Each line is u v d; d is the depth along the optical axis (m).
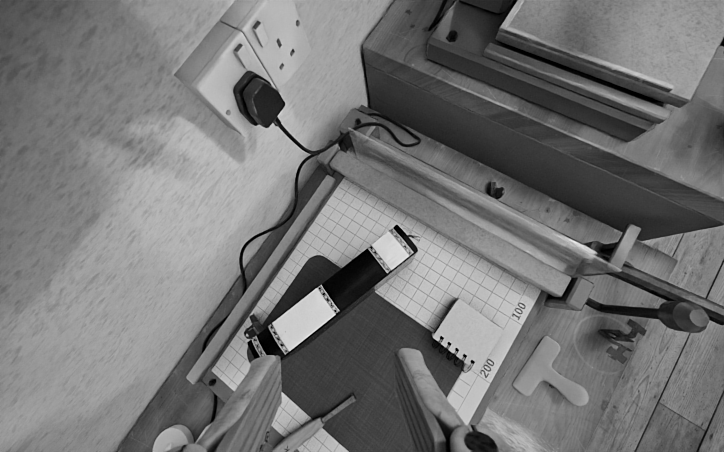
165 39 0.238
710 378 1.015
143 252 0.333
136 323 0.385
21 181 0.208
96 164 0.244
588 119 0.373
